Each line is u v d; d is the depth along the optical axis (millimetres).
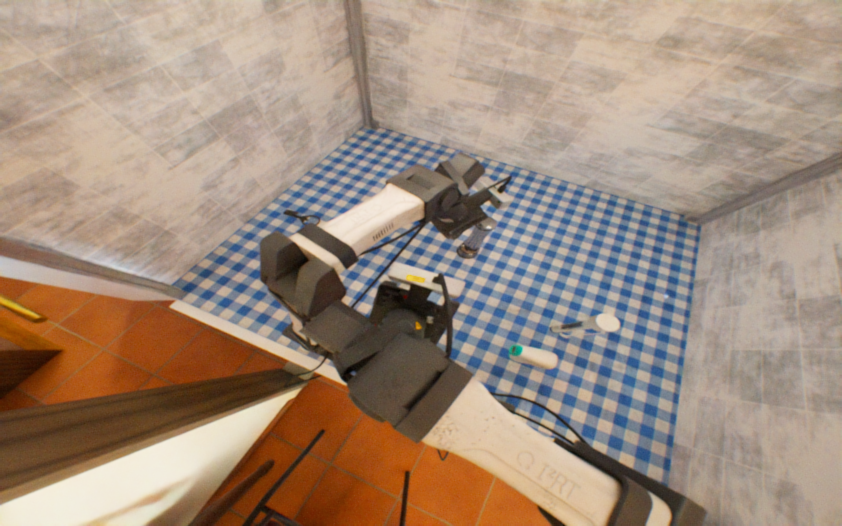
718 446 511
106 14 374
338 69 785
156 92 465
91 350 1294
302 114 764
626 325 707
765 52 506
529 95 736
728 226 784
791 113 570
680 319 722
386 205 321
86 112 409
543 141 847
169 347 1316
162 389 636
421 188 338
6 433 356
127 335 1334
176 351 1308
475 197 500
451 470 1131
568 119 755
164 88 472
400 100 907
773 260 618
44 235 445
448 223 520
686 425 580
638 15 523
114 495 481
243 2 500
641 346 682
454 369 193
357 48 773
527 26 602
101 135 437
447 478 1118
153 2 405
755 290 615
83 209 469
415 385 187
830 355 449
